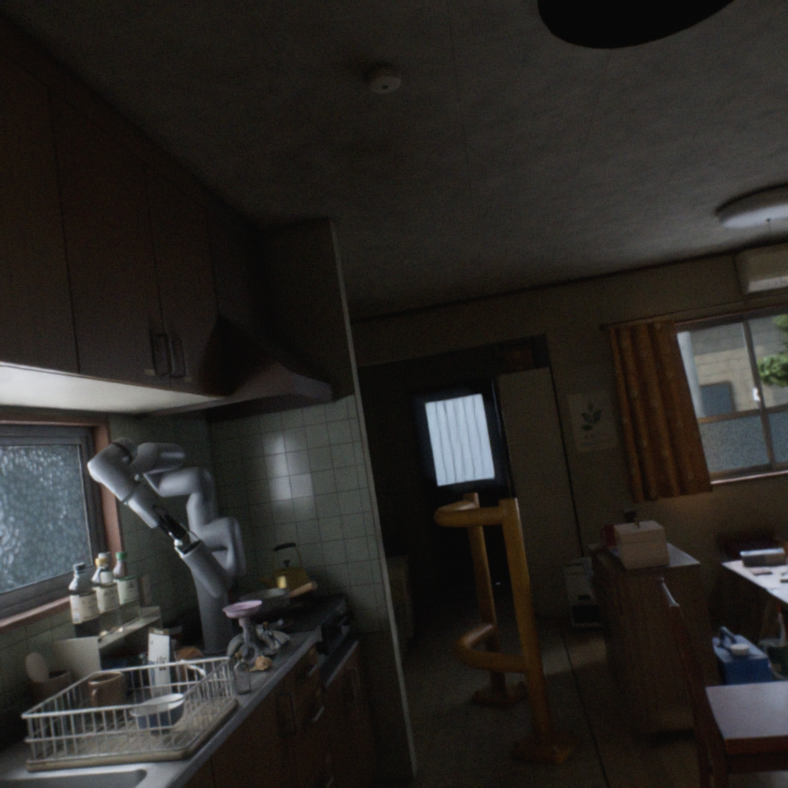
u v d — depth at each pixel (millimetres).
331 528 2963
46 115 1570
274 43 1736
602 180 3100
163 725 1449
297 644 2173
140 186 1986
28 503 1944
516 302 5167
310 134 2247
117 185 1852
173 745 1387
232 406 3048
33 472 1986
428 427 6652
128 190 1910
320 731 2211
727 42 2066
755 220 3789
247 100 1981
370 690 2904
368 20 1703
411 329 5273
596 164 2896
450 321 5232
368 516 2942
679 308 4990
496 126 2399
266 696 1827
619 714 3185
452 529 6577
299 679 2100
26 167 1466
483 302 5203
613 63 2092
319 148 2357
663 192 3400
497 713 3426
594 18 1662
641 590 2823
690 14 1700
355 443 2968
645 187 3285
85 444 2239
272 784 1767
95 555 2192
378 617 2912
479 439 6591
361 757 2631
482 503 6545
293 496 2996
